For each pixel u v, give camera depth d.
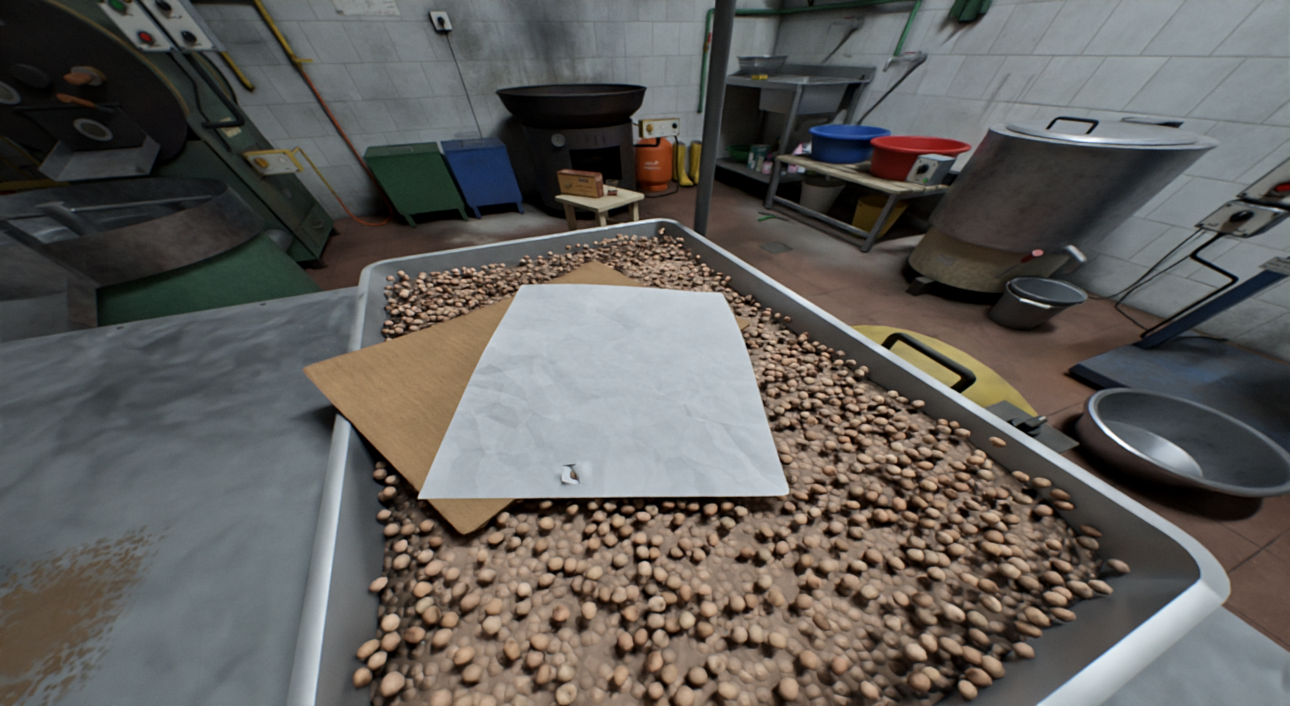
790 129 2.358
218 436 0.284
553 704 0.154
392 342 0.308
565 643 0.174
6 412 0.306
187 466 0.264
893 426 0.253
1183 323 1.225
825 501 0.224
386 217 2.688
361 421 0.241
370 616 0.178
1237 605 0.787
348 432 0.236
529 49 2.312
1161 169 1.134
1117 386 1.214
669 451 0.235
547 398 0.264
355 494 0.212
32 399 0.318
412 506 0.224
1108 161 1.137
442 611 0.182
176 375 0.339
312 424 0.292
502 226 2.523
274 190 1.859
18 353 0.367
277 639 0.186
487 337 0.318
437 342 0.312
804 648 0.170
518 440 0.241
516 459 0.232
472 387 0.272
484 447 0.238
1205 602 0.159
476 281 0.437
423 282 0.430
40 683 0.174
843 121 2.479
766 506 0.226
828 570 0.189
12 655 0.182
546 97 1.879
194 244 1.131
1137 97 1.443
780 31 2.693
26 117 1.291
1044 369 1.360
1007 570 0.183
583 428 0.245
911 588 0.188
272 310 0.423
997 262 1.503
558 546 0.208
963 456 0.239
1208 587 0.163
